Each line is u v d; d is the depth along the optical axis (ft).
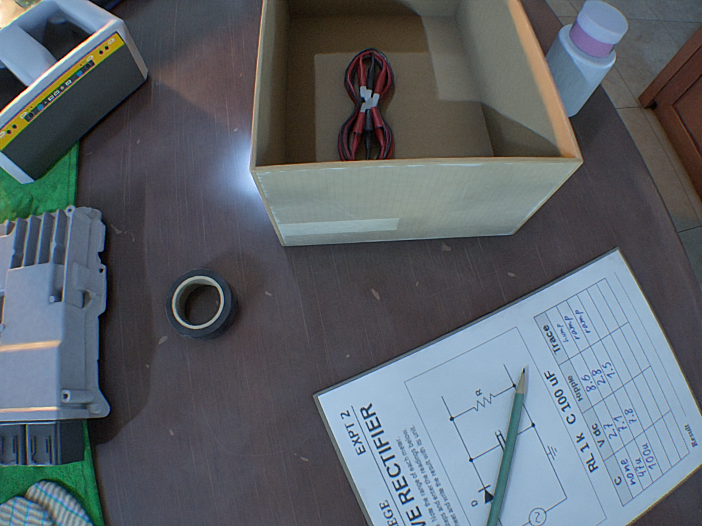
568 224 1.120
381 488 0.873
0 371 0.791
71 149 1.156
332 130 1.184
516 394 0.936
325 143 1.167
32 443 0.743
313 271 1.054
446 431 0.920
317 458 0.901
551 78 0.803
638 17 5.807
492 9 1.045
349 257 1.069
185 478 0.871
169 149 1.171
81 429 0.850
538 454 0.901
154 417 0.916
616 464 0.889
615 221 1.130
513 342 0.994
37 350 0.814
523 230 1.109
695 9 6.096
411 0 1.306
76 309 0.921
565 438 0.914
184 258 1.056
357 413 0.930
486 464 0.894
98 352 0.943
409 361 0.974
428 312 1.025
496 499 0.848
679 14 5.980
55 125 1.053
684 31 5.802
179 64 1.292
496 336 0.999
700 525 0.833
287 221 0.919
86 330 0.942
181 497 0.855
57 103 1.014
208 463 0.887
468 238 1.096
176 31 1.352
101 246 1.023
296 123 1.190
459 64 1.293
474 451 0.904
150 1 1.422
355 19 1.356
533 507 0.857
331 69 1.267
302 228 0.964
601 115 1.269
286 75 1.220
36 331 0.847
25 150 1.008
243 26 1.358
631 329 1.010
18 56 0.998
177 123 1.205
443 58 1.300
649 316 1.023
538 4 1.463
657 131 4.904
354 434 0.914
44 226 0.952
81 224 0.997
